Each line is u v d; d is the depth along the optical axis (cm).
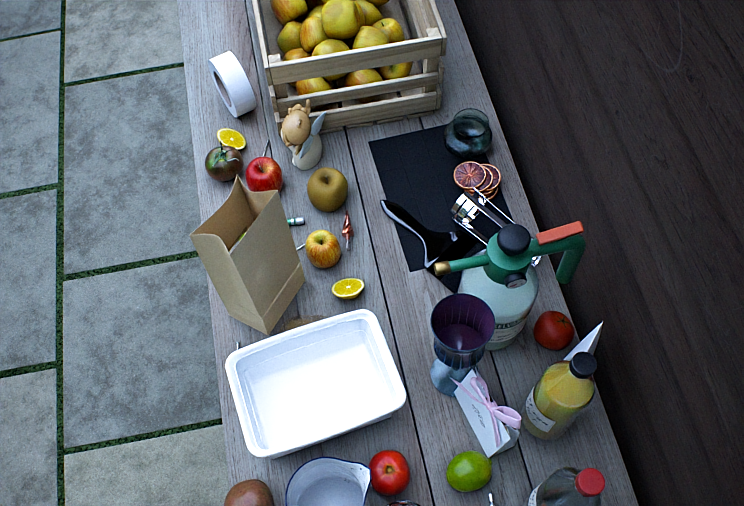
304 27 135.0
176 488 185.1
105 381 199.6
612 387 112.8
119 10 269.4
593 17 95.0
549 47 112.6
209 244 98.4
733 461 80.2
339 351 115.5
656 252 90.7
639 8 82.2
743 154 68.3
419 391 112.7
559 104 114.3
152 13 268.0
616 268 103.8
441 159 133.9
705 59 71.7
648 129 86.2
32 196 230.3
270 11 152.5
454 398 112.0
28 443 191.8
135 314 209.1
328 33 132.0
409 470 103.5
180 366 201.0
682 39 75.0
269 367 112.1
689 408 89.8
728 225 73.7
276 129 138.5
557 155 118.0
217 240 97.1
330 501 104.8
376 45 131.5
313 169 133.8
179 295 211.6
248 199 105.1
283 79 122.6
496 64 141.9
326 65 121.7
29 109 247.8
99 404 196.5
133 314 209.1
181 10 154.8
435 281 121.8
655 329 95.5
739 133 68.4
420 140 136.1
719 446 82.7
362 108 133.2
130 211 226.2
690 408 88.0
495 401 111.6
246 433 99.8
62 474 187.8
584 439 108.3
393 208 128.0
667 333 90.9
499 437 102.0
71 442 191.6
